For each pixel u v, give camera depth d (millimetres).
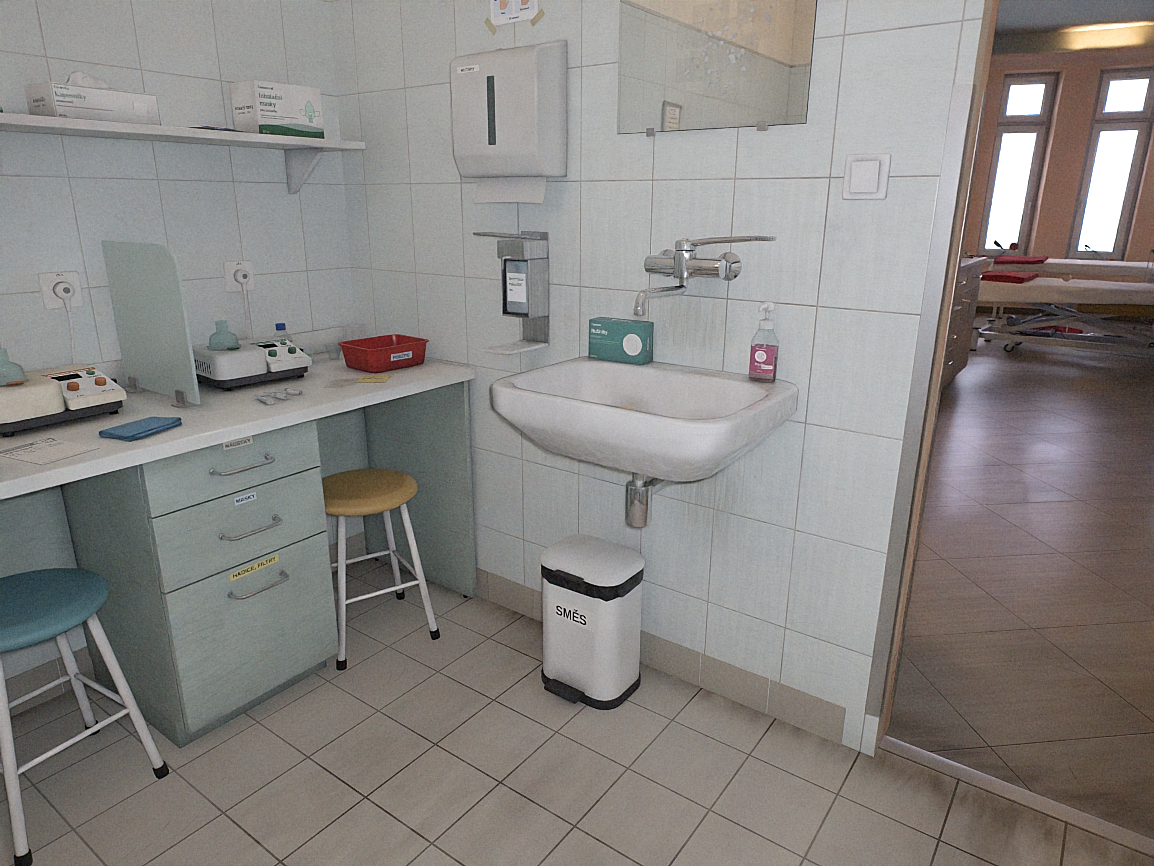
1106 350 5952
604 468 1957
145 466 1470
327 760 1676
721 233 1614
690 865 1415
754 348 1566
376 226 2257
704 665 1912
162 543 1524
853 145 1418
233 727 1779
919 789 1602
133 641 1717
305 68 2130
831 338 1528
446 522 2329
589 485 2001
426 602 2111
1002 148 8325
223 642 1677
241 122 1931
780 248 1546
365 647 2101
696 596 1879
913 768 1662
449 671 1996
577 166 1789
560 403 1432
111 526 1631
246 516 1668
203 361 1845
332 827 1497
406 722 1800
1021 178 8353
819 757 1693
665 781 1621
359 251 2330
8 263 1649
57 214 1707
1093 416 4444
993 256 8644
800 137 1471
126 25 1751
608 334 1766
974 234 8458
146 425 1524
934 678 1978
